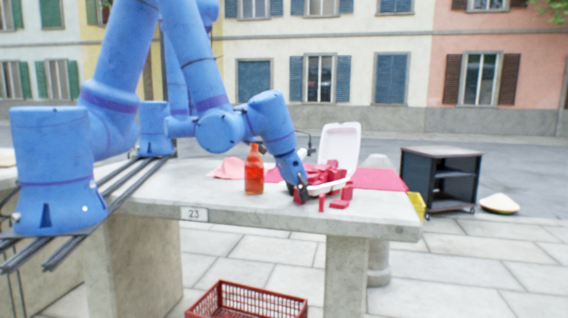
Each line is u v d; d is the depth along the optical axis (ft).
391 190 3.923
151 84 39.020
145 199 3.540
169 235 5.481
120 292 4.338
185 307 5.750
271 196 3.664
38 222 2.348
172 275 5.636
